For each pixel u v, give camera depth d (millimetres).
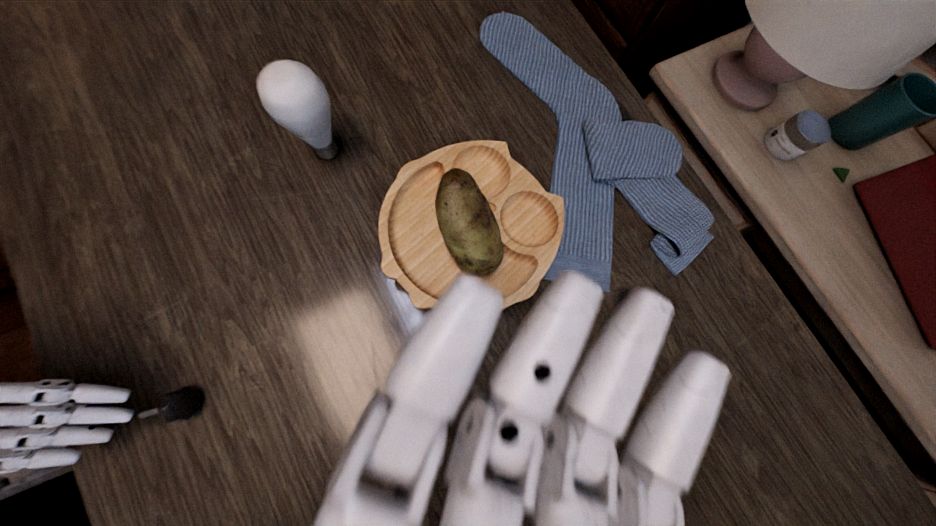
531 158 395
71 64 347
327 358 310
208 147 344
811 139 448
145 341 293
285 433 290
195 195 330
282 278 322
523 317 345
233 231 327
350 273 332
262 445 285
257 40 384
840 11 333
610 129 408
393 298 332
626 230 388
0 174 310
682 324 368
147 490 267
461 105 400
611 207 389
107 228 312
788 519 331
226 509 271
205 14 383
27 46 345
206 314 305
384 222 297
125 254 308
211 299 309
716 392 67
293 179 348
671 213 391
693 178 420
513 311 345
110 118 338
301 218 339
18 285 290
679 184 410
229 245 323
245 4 394
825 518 336
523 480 55
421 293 285
